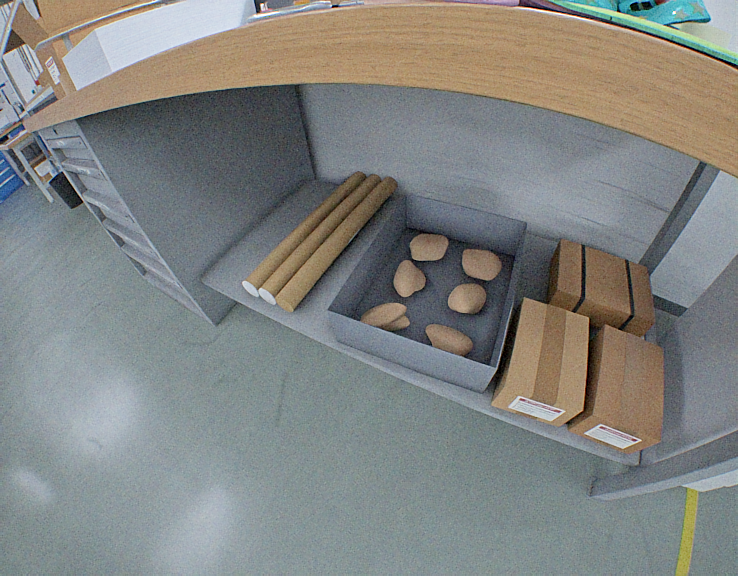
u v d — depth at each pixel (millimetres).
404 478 714
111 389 898
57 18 356
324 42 144
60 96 539
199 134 733
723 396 400
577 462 683
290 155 1097
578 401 492
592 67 97
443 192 1121
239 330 1037
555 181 870
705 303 546
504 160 910
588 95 107
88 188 824
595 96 106
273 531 638
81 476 689
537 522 606
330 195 1047
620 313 637
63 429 788
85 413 834
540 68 110
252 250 981
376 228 1000
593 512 594
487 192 1030
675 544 483
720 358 443
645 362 519
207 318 1016
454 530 622
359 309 795
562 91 112
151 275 1194
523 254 886
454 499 670
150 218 695
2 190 2758
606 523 569
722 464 276
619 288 673
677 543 483
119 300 1182
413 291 781
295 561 591
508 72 118
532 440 740
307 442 787
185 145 708
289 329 1027
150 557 566
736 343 405
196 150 746
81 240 1576
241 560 587
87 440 771
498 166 937
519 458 715
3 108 2543
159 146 642
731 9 286
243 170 928
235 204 953
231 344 1002
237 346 995
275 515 664
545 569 530
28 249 1655
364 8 121
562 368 537
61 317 1146
